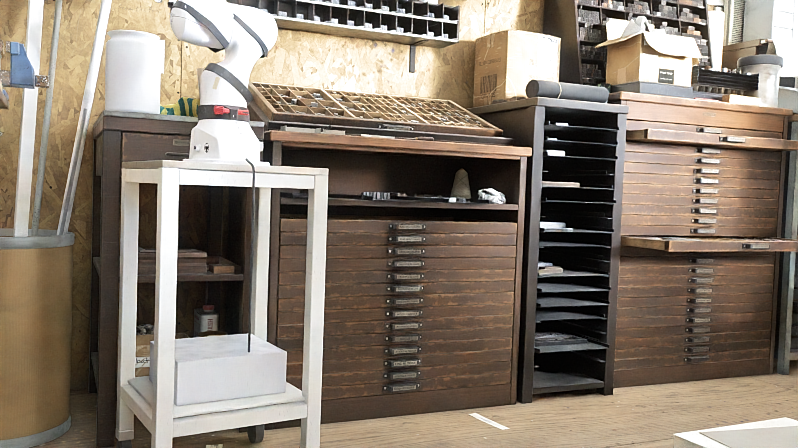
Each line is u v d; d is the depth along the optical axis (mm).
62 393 2094
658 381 2907
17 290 1955
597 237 2771
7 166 2416
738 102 2997
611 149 2690
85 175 2512
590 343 2746
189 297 2675
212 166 1605
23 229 1960
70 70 2475
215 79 1749
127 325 1869
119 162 1986
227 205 2712
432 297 2396
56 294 2046
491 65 2938
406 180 2821
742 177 3029
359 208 2749
